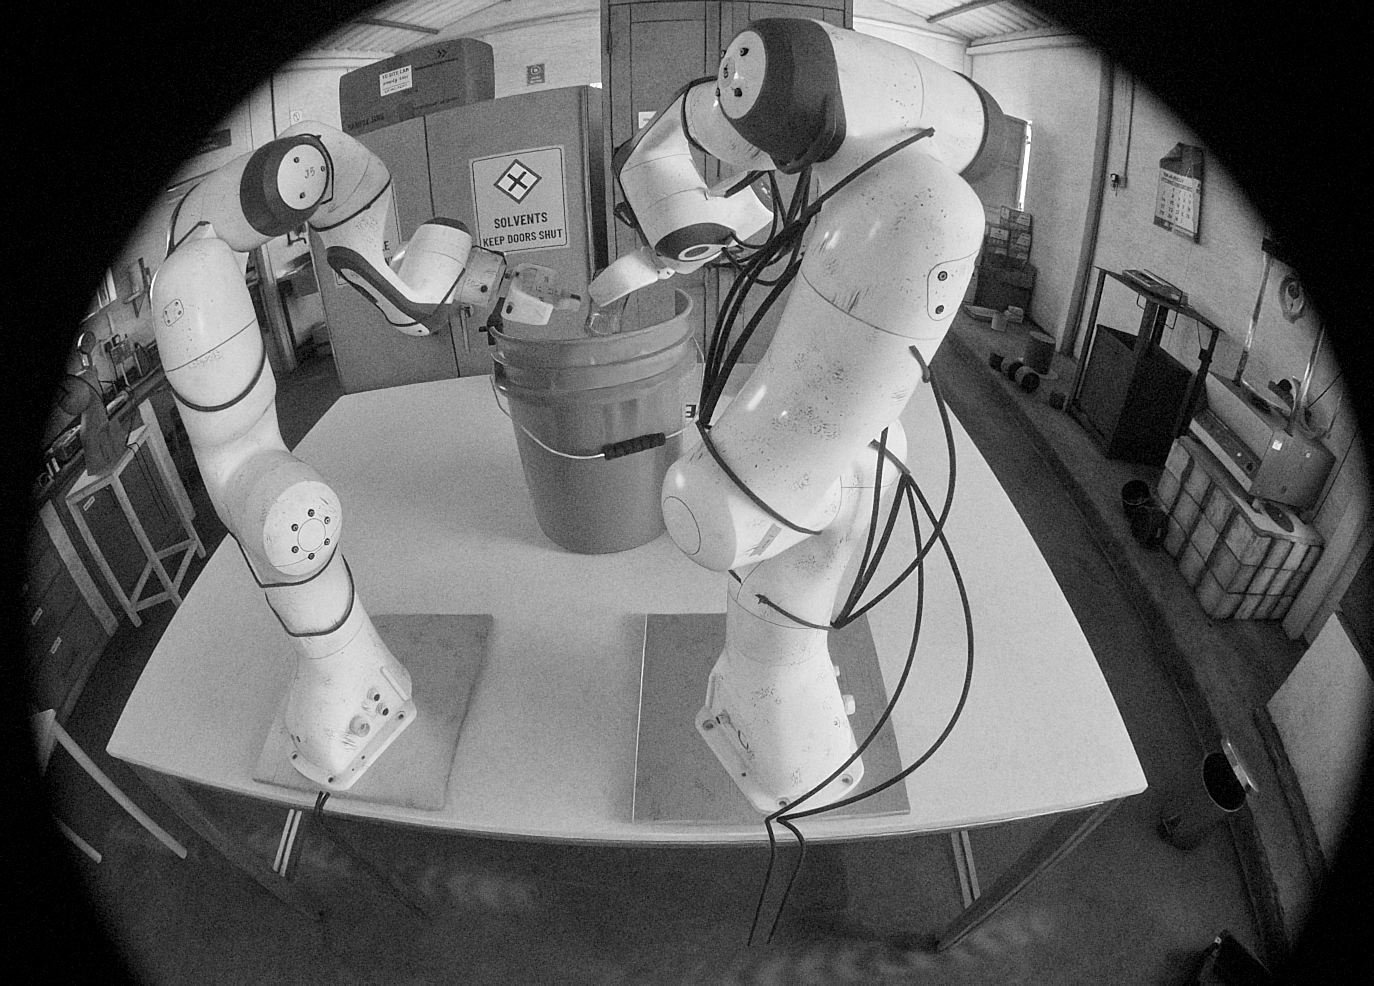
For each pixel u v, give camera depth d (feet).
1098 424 9.245
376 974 3.858
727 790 2.245
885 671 2.682
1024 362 11.686
